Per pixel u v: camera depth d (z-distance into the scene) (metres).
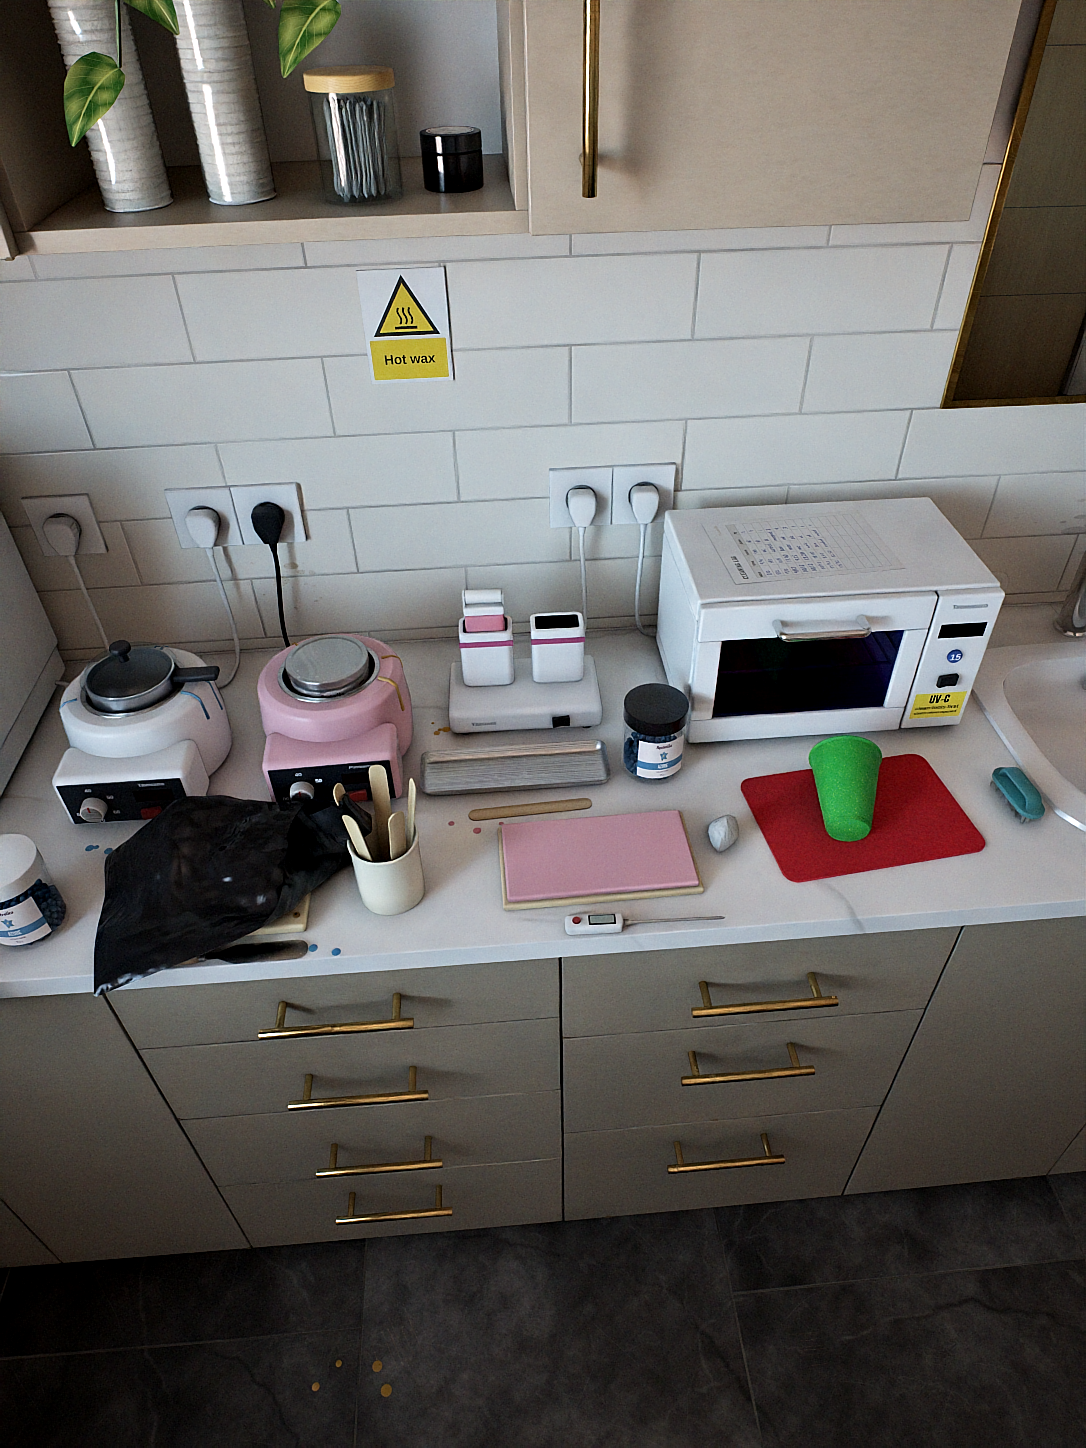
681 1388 1.415
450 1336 1.474
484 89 0.939
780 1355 1.446
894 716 1.189
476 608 1.166
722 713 1.178
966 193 0.778
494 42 0.914
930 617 1.090
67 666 1.361
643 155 0.742
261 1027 1.078
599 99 0.715
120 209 0.802
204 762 1.148
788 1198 1.519
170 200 0.823
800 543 1.161
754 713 1.185
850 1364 1.434
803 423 1.220
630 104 0.718
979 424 1.240
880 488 1.291
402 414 1.171
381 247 1.044
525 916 1.005
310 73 0.750
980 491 1.306
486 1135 1.293
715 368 1.163
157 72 0.908
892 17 0.694
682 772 1.170
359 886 1.001
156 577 1.293
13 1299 1.521
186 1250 1.470
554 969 1.048
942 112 0.738
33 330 1.070
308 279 1.059
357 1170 1.244
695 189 0.761
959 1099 1.337
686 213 0.772
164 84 0.915
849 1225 1.589
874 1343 1.455
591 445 1.217
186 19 0.729
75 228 0.764
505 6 0.729
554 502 1.255
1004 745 1.198
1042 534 1.361
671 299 1.105
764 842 1.080
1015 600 1.435
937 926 1.018
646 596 1.378
